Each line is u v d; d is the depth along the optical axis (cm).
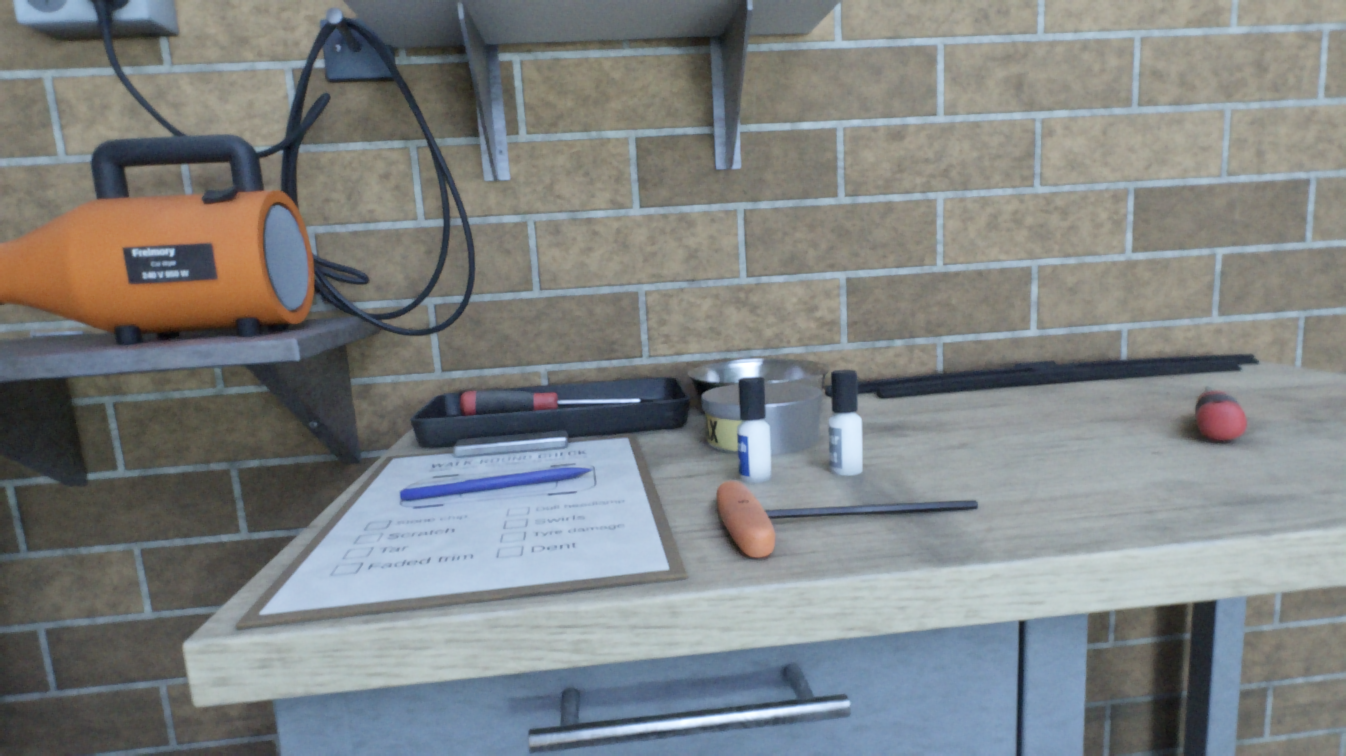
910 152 87.8
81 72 78.1
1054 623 44.7
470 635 37.6
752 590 38.7
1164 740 104.5
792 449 63.2
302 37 79.6
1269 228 93.6
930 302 91.0
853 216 88.4
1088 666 101.4
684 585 39.4
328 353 79.3
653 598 38.3
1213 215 92.7
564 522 48.7
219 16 78.5
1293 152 92.3
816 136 86.4
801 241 88.3
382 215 83.3
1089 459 56.4
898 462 58.5
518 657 38.1
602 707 42.9
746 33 71.0
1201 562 41.0
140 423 84.4
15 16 76.7
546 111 83.2
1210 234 93.0
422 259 84.4
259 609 38.8
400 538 47.6
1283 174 92.7
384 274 84.3
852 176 87.6
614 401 82.8
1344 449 55.2
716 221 86.9
